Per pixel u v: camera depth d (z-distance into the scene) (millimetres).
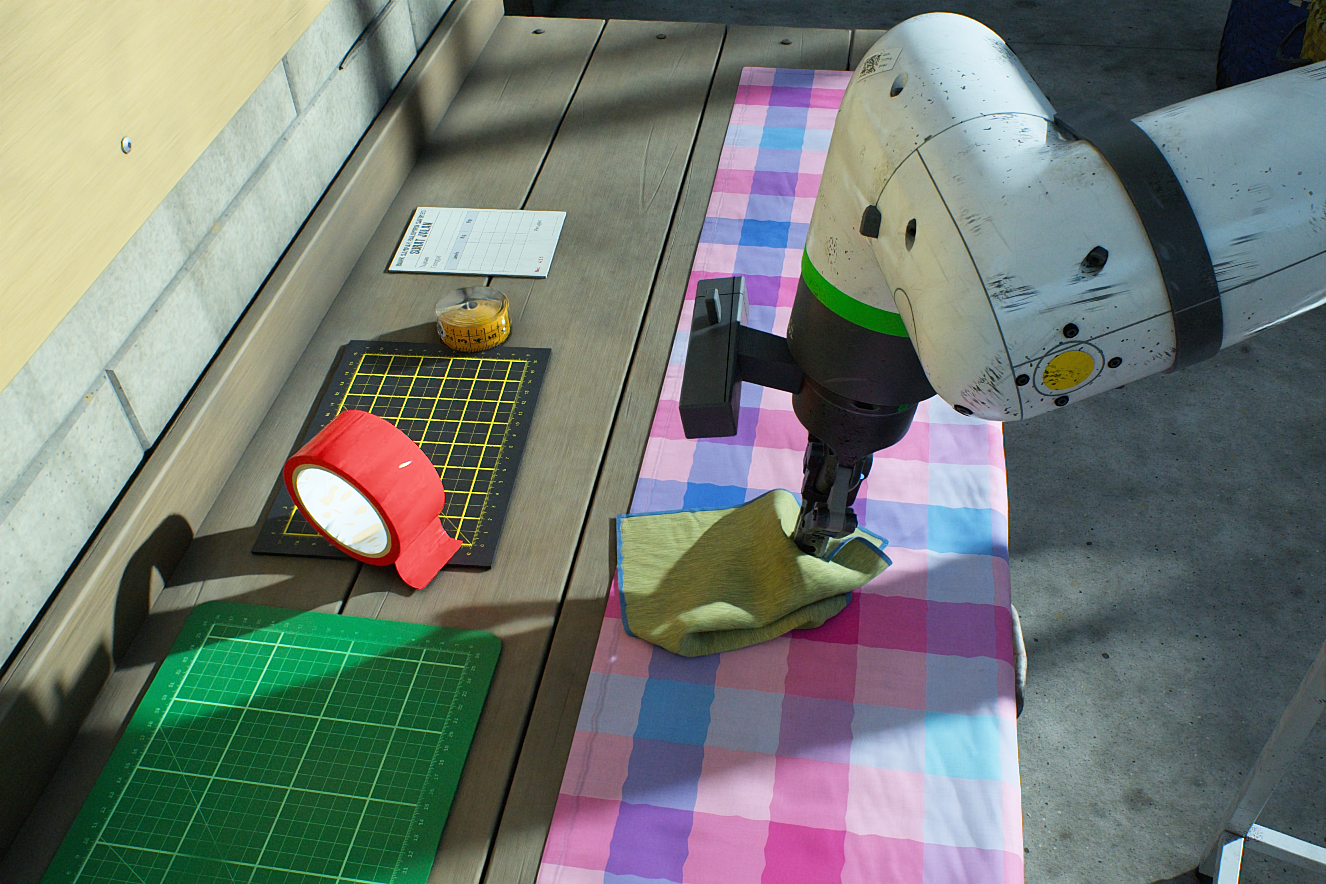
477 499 889
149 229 823
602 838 695
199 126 811
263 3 880
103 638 775
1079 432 2136
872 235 546
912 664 773
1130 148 469
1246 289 463
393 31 1206
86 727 762
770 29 1436
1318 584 1875
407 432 944
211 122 825
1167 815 1605
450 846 695
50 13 655
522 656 790
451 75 1321
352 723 754
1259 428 2128
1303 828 1585
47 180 665
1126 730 1700
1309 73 472
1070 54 3158
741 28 1441
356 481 777
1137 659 1786
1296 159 451
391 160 1175
